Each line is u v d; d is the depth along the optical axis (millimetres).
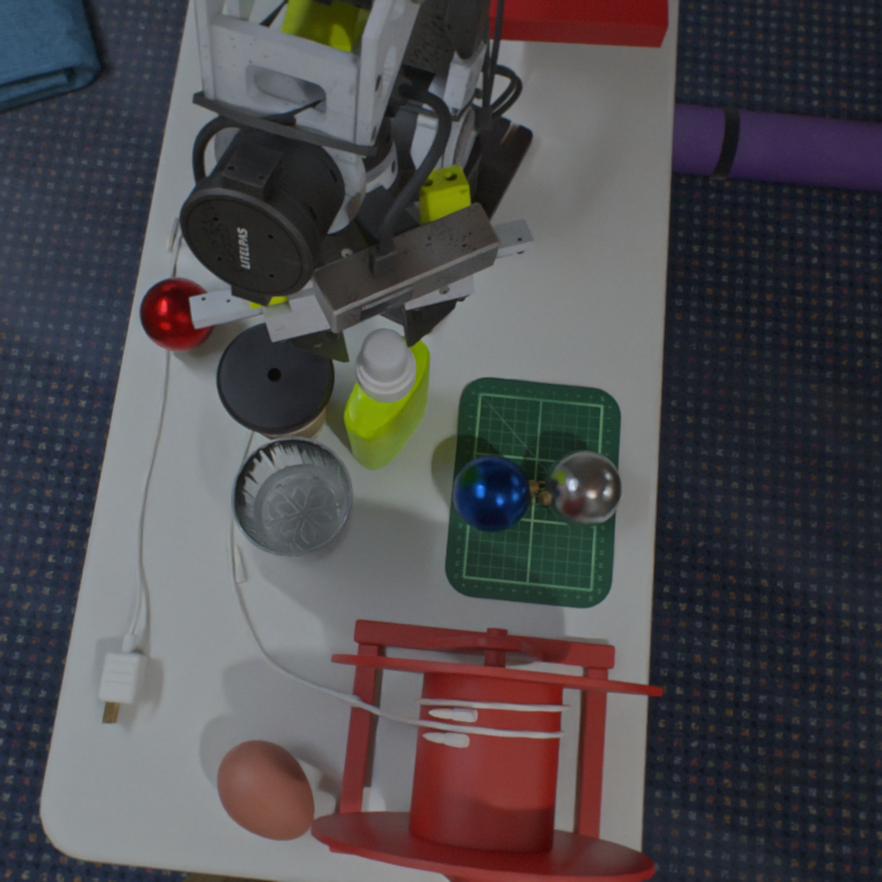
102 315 1591
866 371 1582
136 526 764
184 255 823
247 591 755
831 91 1707
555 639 739
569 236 831
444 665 525
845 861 1401
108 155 1662
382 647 746
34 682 1449
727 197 1655
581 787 715
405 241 462
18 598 1479
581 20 769
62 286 1603
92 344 1579
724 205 1651
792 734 1443
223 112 400
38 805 1408
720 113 1577
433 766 578
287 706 735
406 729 731
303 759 725
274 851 710
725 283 1617
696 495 1529
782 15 1743
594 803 712
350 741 720
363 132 409
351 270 456
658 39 785
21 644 1462
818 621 1483
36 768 1420
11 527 1505
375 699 736
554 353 805
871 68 1719
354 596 755
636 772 726
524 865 518
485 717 571
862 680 1463
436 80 654
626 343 808
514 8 771
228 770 674
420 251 461
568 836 648
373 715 734
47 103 1685
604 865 545
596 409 791
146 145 1667
